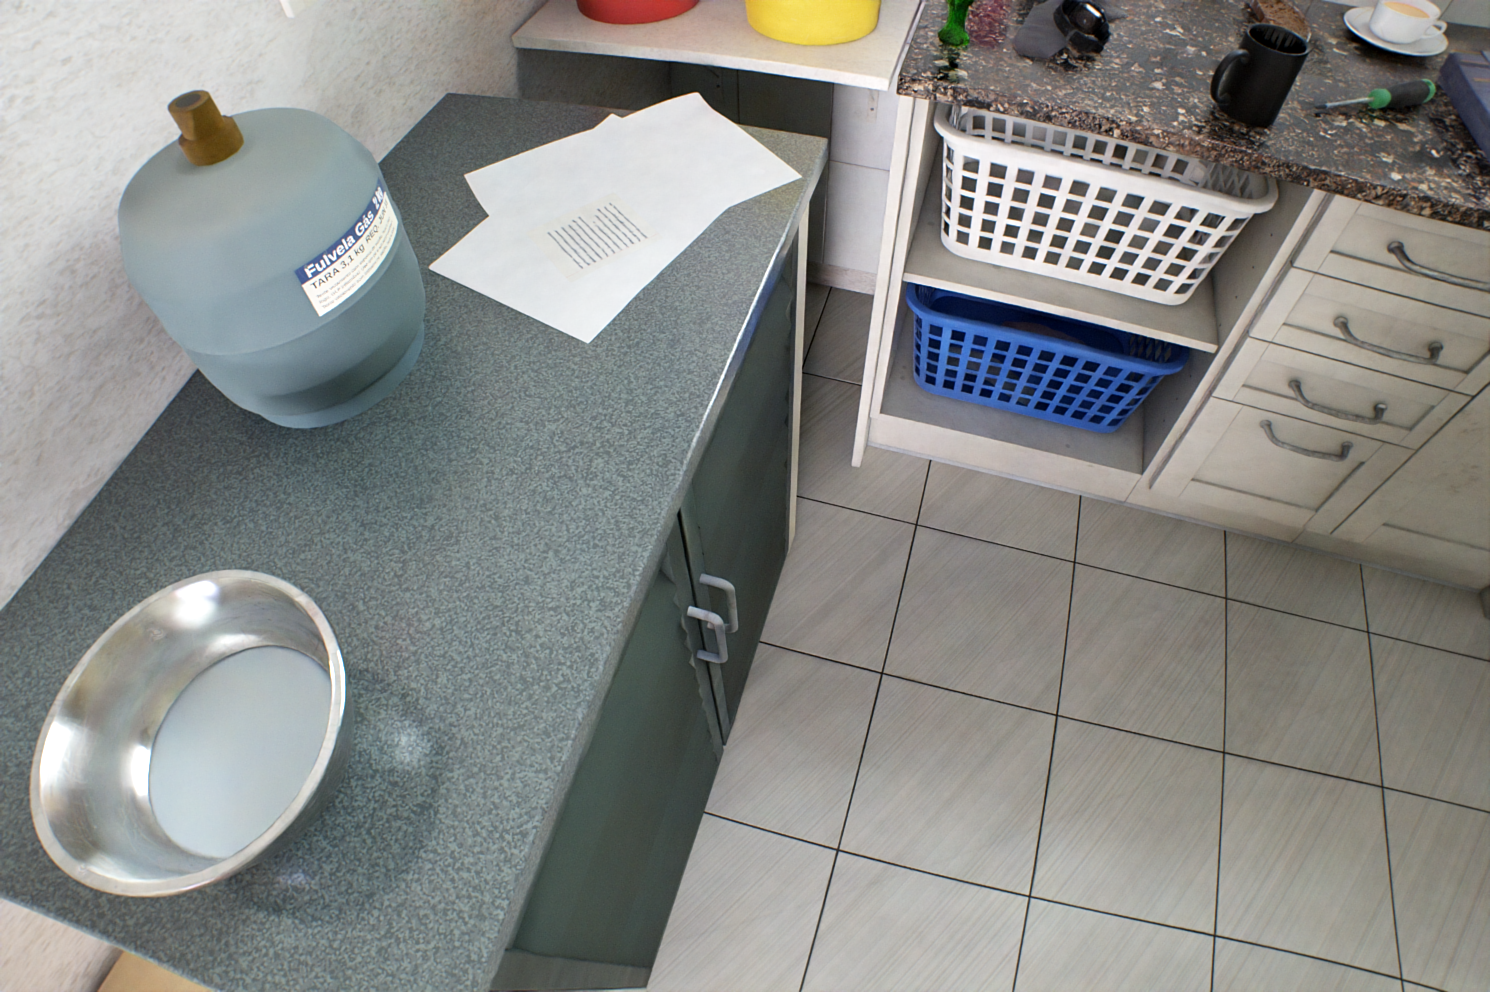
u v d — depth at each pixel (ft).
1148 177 3.481
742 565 3.733
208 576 1.557
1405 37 3.392
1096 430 5.131
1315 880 4.070
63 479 1.923
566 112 3.009
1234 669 4.804
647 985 3.862
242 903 1.464
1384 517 4.479
